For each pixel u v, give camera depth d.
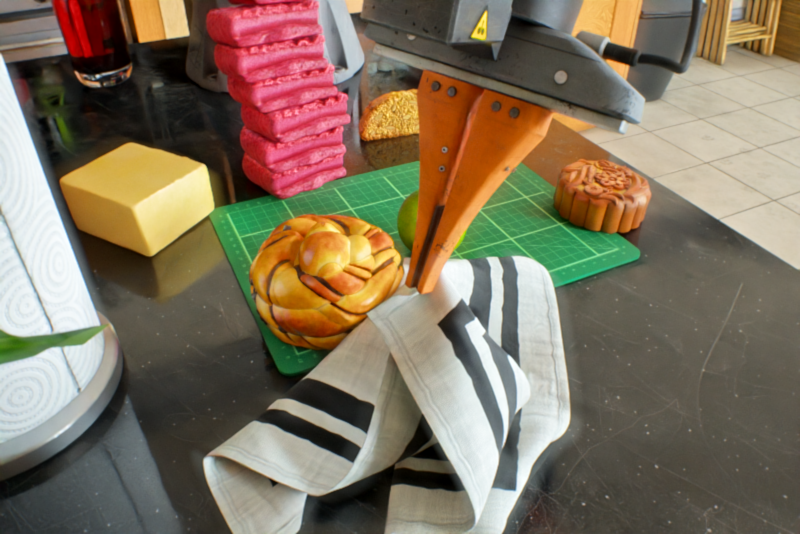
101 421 0.368
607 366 0.404
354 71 0.823
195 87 0.793
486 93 0.291
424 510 0.313
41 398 0.341
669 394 0.385
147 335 0.427
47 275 0.327
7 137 0.290
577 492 0.331
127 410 0.374
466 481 0.295
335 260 0.384
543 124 0.288
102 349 0.390
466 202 0.302
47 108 0.744
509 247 0.506
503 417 0.323
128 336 0.426
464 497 0.319
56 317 0.338
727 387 0.389
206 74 0.791
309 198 0.568
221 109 0.736
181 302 0.455
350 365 0.374
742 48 3.807
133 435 0.360
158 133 0.685
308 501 0.327
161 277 0.479
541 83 0.270
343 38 0.802
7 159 0.291
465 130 0.304
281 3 0.515
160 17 1.748
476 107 0.304
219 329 0.432
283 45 0.500
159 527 0.314
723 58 3.515
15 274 0.306
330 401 0.360
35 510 0.320
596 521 0.317
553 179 0.602
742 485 0.333
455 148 0.304
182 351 0.415
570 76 0.263
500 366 0.331
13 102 0.300
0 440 0.335
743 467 0.342
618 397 0.383
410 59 0.317
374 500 0.327
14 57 1.689
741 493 0.329
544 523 0.316
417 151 0.648
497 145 0.290
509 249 0.504
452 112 0.301
